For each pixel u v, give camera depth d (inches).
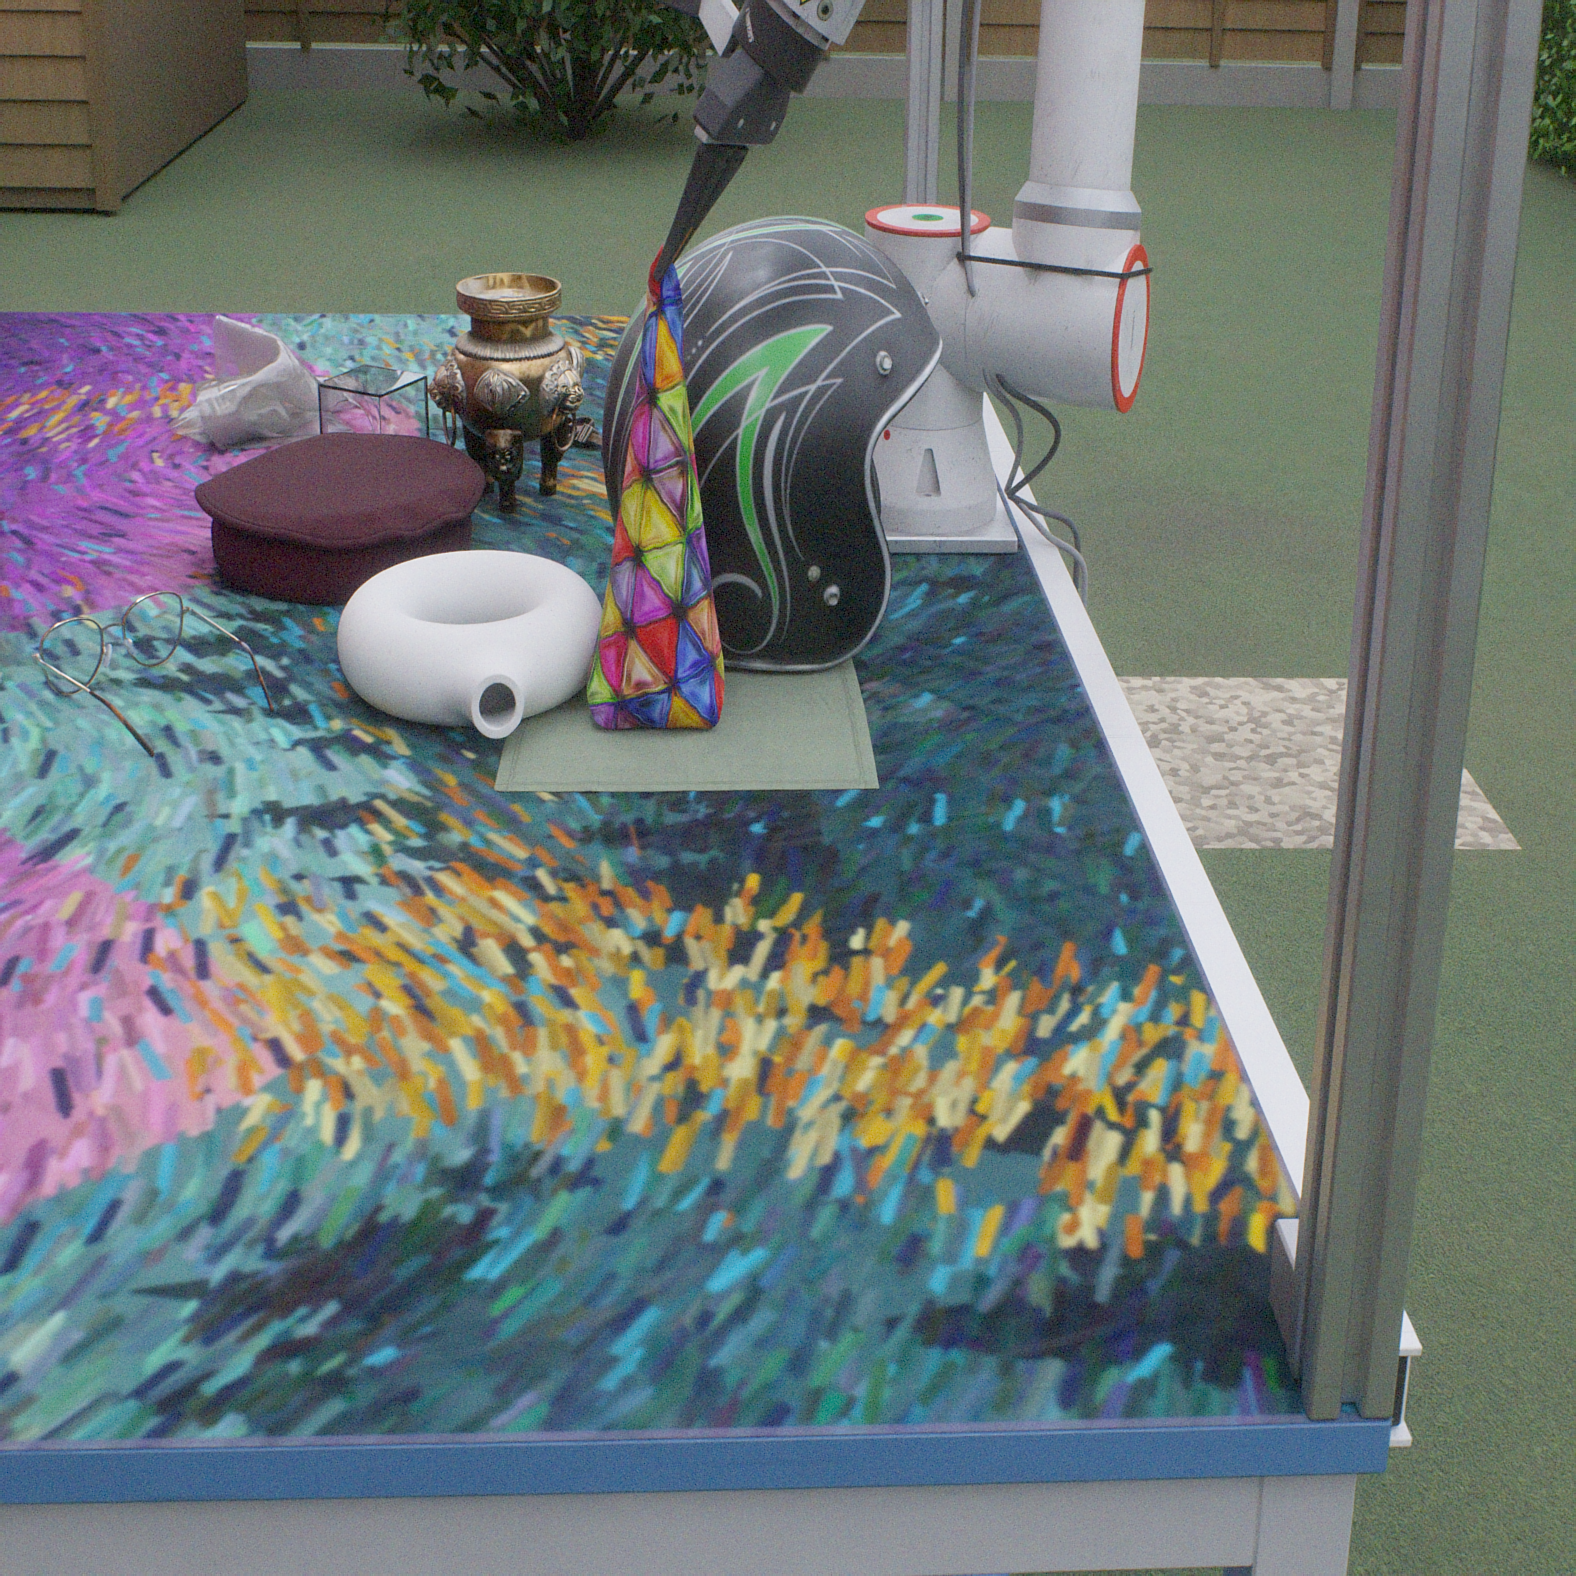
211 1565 37.94
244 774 59.97
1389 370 33.68
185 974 50.47
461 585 67.13
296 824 57.37
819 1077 47.28
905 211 77.76
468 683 61.02
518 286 81.05
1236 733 154.60
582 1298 40.50
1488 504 33.35
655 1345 39.38
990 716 64.60
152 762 60.51
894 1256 41.82
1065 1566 38.98
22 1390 37.90
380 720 63.37
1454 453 33.37
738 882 55.09
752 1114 45.97
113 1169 43.70
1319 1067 37.27
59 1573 37.82
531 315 77.80
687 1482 37.54
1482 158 32.16
